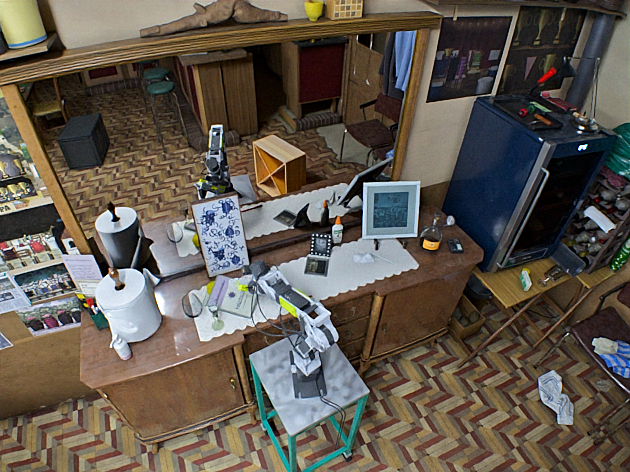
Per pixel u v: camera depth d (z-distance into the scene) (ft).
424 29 4.832
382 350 7.146
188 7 3.849
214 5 3.697
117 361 4.794
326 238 6.091
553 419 6.999
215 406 6.067
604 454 6.352
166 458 6.571
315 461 6.587
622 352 6.359
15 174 4.196
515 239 5.898
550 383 7.570
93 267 4.976
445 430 6.964
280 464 6.545
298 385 4.763
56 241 4.966
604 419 6.312
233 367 5.535
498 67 5.978
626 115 6.291
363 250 6.379
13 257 4.846
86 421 7.015
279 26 4.002
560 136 5.052
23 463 6.286
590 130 5.168
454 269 6.049
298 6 4.269
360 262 6.145
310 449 6.750
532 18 5.579
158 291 5.698
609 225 6.187
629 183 6.148
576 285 8.254
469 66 5.750
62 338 6.126
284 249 6.397
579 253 6.604
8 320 5.455
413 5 4.767
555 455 6.461
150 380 4.932
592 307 7.949
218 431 6.983
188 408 5.776
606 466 6.168
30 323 5.656
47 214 4.678
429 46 5.261
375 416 7.211
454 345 8.392
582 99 6.710
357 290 5.721
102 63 3.589
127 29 3.754
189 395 5.536
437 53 5.381
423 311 6.707
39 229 4.758
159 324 5.199
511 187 5.722
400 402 7.417
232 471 6.440
